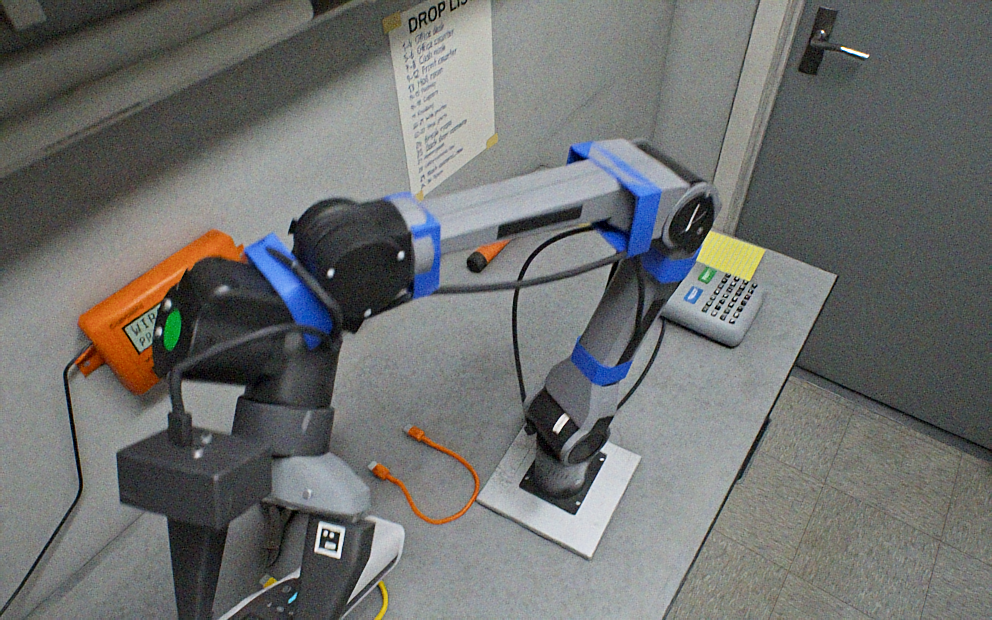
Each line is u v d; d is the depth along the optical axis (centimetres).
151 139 60.5
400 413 88.7
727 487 80.1
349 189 86.2
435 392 91.0
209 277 35.6
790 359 93.8
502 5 96.9
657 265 56.3
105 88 49.2
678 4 151.9
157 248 65.9
